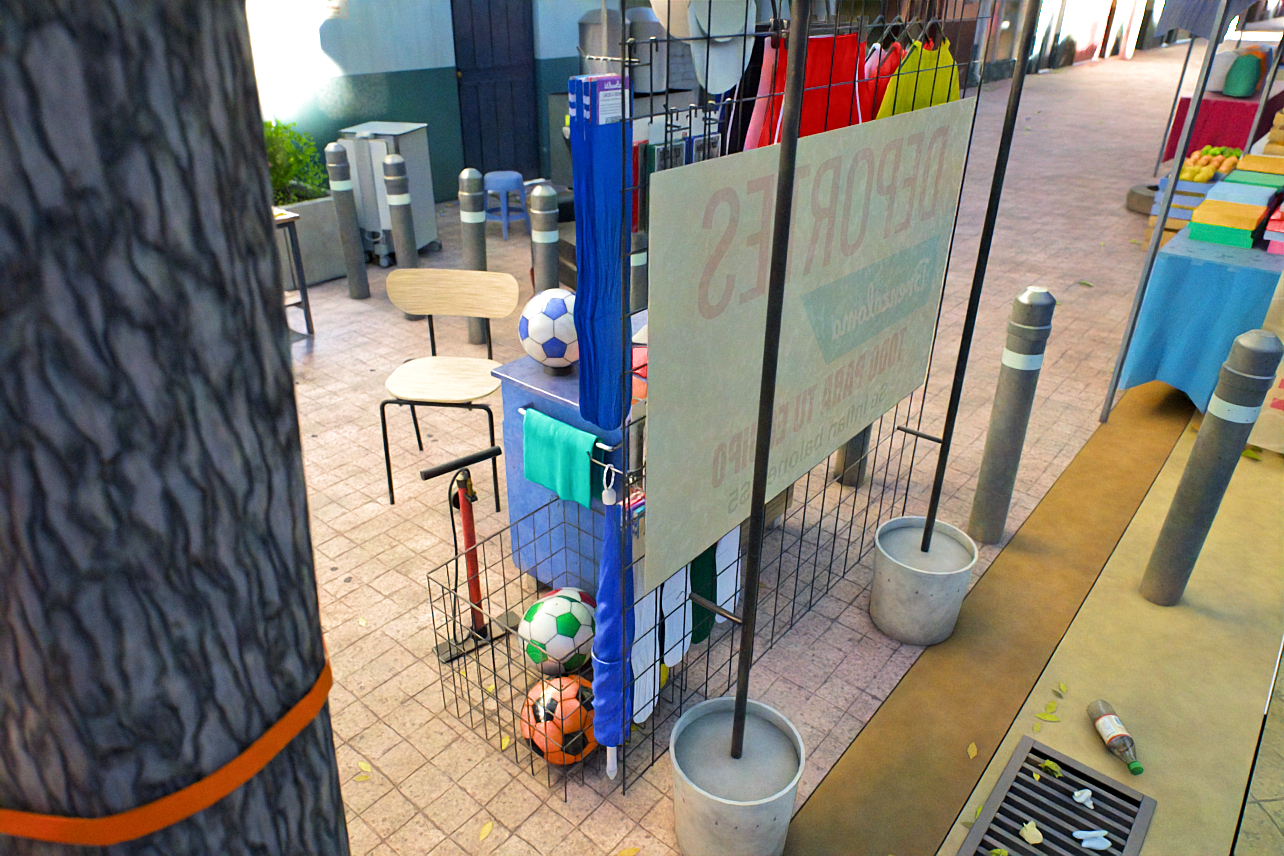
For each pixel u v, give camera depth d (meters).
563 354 2.325
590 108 1.264
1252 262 3.514
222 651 0.727
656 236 1.337
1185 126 3.296
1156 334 3.749
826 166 1.685
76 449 0.607
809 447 2.037
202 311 0.647
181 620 0.689
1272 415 3.425
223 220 0.649
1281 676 2.474
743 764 1.862
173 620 0.685
